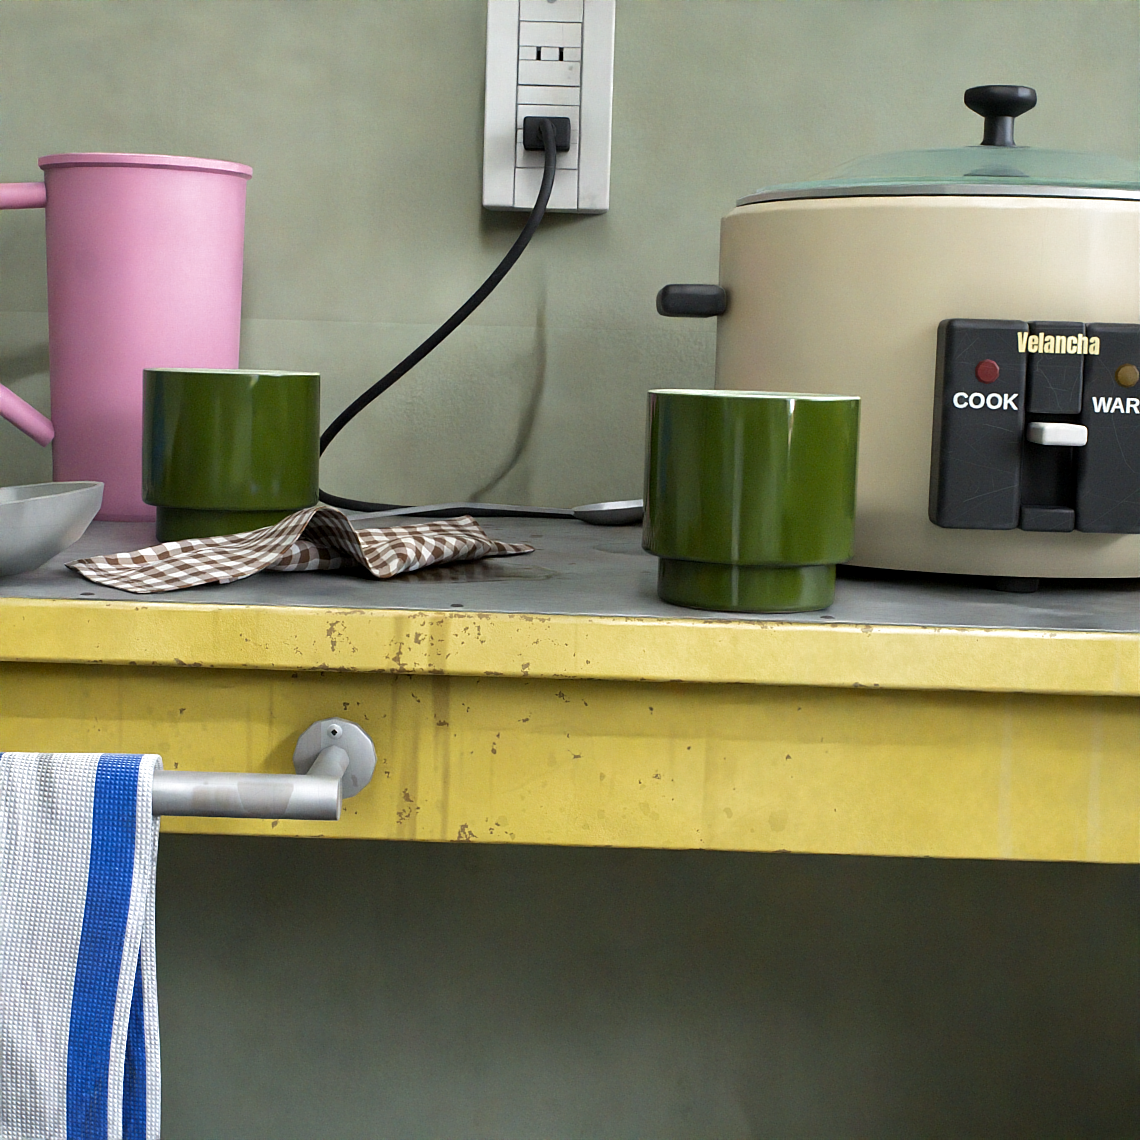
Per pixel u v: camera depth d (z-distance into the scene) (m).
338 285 1.183
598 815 0.781
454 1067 1.234
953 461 0.810
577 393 1.189
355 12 1.166
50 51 1.171
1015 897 1.219
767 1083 1.233
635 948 1.225
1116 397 0.807
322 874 1.222
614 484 1.194
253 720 0.778
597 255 1.180
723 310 0.916
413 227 1.179
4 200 1.058
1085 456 0.810
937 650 0.747
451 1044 1.233
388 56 1.169
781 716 0.776
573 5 1.130
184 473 0.923
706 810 0.780
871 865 1.218
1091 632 0.748
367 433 1.193
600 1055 1.232
